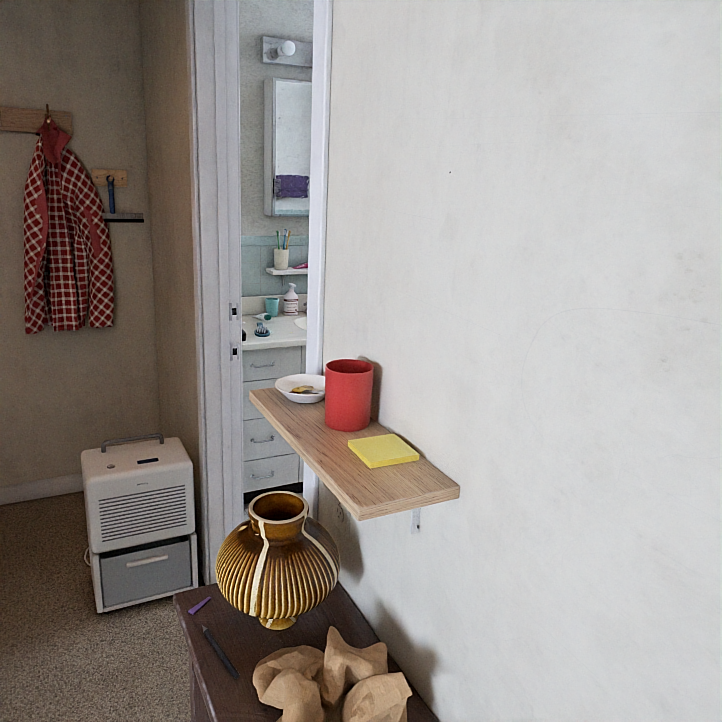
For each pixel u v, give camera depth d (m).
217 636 1.063
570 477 0.641
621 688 0.607
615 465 0.588
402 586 0.990
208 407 2.151
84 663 1.997
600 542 0.613
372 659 0.917
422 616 0.941
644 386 0.551
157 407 3.076
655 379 0.540
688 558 0.528
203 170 1.924
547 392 0.660
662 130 0.513
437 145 0.795
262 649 1.039
